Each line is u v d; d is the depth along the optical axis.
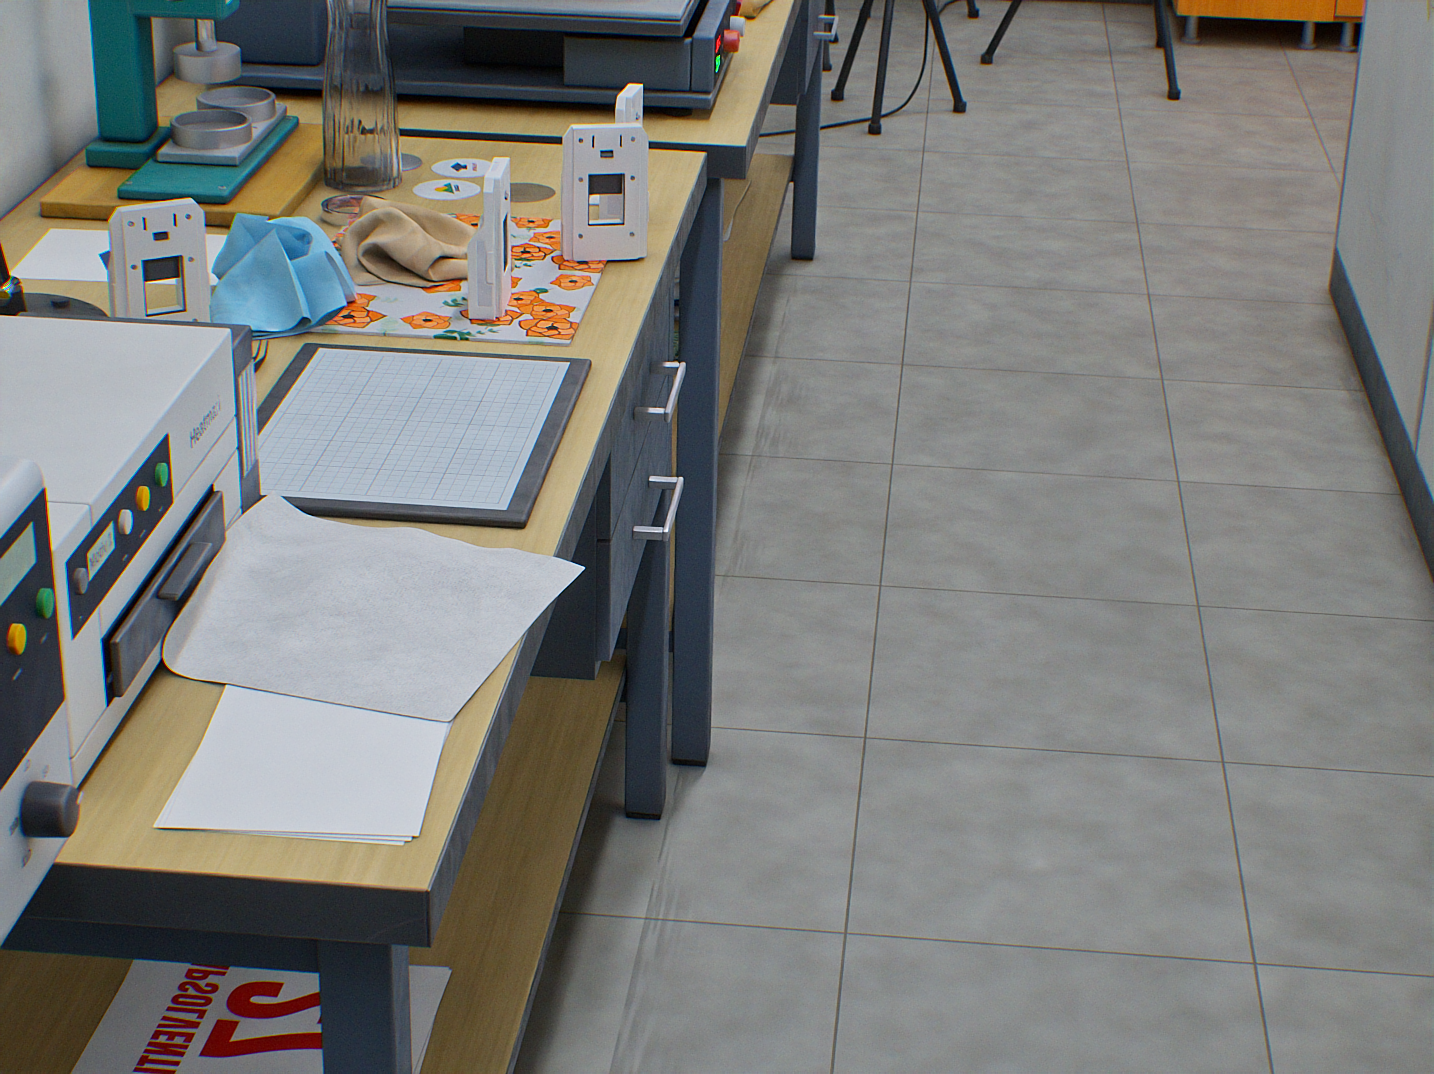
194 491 1.719
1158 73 6.407
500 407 2.085
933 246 5.101
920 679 3.418
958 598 3.645
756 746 3.241
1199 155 5.744
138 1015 2.345
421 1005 2.370
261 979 2.401
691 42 2.891
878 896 2.931
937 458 4.111
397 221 2.379
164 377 1.696
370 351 2.194
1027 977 2.790
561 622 2.447
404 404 2.086
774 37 3.286
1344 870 3.007
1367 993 2.779
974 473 4.059
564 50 2.906
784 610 3.596
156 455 1.629
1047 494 3.991
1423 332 3.935
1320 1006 2.755
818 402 4.320
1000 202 5.382
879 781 3.169
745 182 4.765
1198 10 6.617
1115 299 4.838
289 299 2.243
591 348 2.238
